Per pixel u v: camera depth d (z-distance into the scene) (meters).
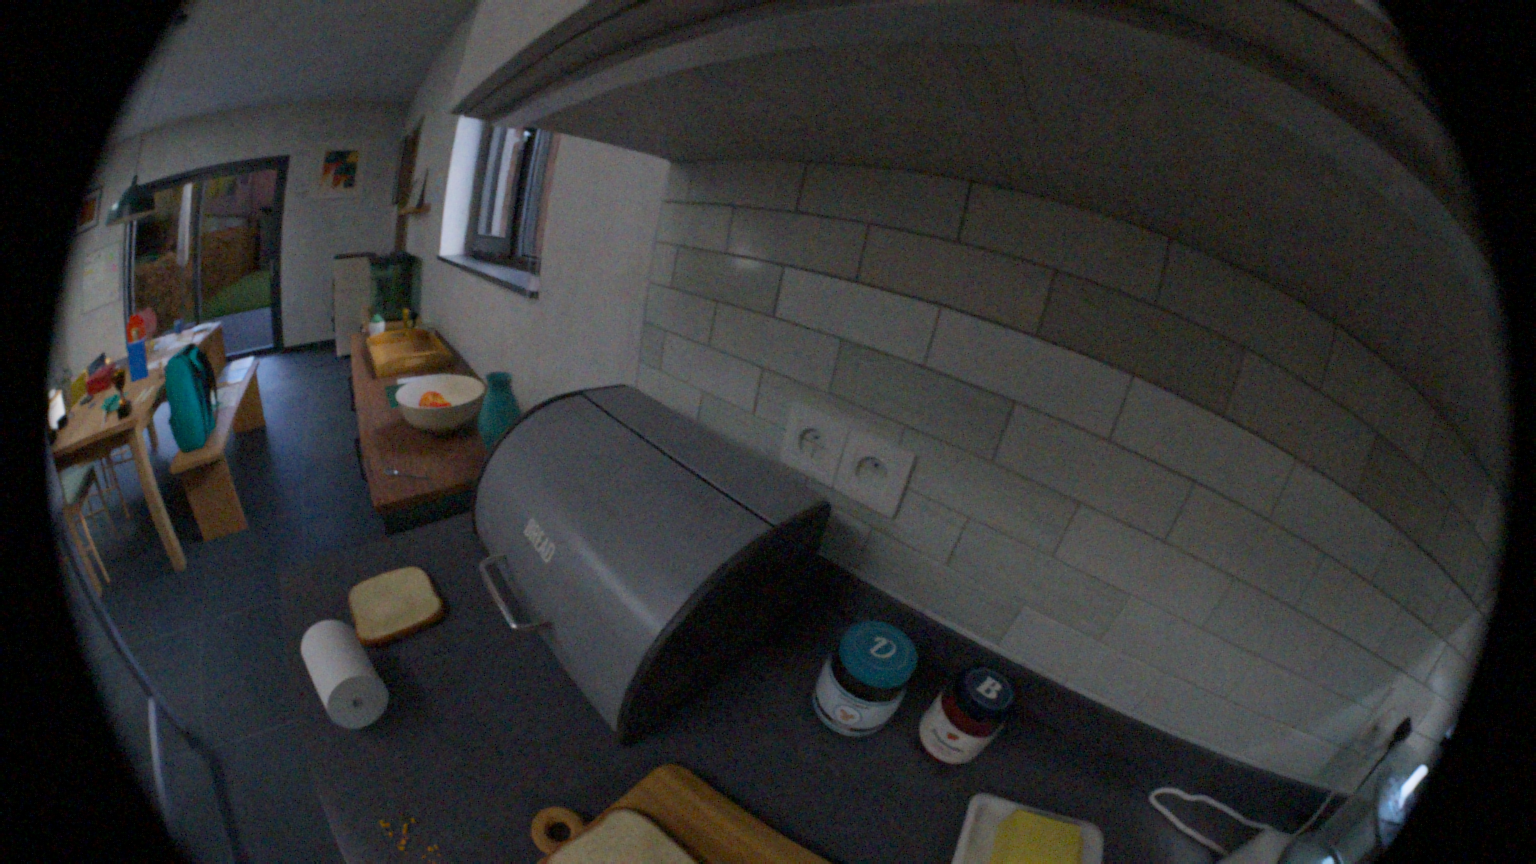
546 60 0.214
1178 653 0.301
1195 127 0.111
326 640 0.221
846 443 0.500
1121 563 0.340
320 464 1.625
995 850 0.241
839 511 0.531
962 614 0.454
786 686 0.422
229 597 0.693
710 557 0.349
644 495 0.406
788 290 0.514
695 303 0.609
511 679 0.339
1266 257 0.176
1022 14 0.093
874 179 0.421
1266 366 0.227
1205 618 0.283
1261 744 0.213
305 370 2.507
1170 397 0.294
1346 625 0.157
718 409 0.620
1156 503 0.314
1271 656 0.225
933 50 0.157
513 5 0.204
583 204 0.756
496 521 0.449
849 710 0.348
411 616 0.341
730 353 0.587
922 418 0.447
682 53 0.191
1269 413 0.231
